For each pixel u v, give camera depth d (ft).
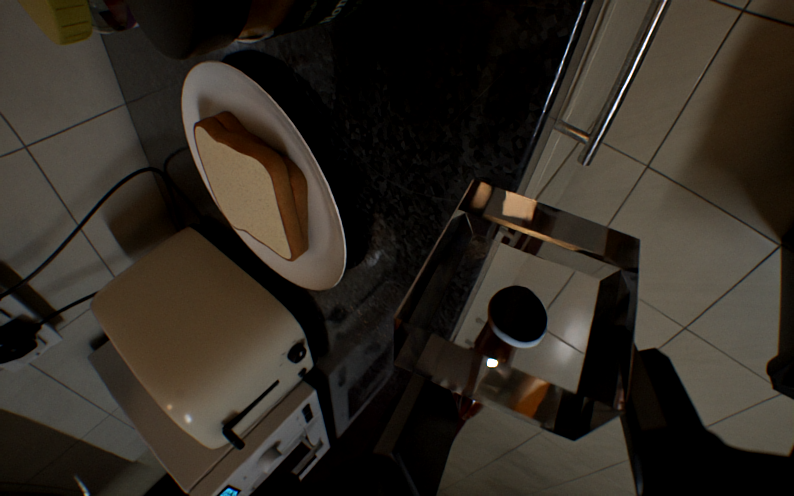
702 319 3.271
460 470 10.382
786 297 1.992
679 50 2.236
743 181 2.421
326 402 2.244
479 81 0.487
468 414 0.363
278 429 1.805
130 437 2.594
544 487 7.710
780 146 2.136
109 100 1.398
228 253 1.529
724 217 2.661
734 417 3.588
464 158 0.580
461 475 10.635
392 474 0.248
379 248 0.873
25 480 1.910
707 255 2.923
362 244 0.908
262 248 1.251
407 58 0.532
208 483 1.566
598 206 3.372
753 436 3.546
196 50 0.321
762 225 2.482
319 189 0.853
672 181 2.804
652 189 2.952
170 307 1.324
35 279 1.473
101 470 2.456
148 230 1.932
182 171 1.452
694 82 2.290
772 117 2.081
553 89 0.435
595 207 3.397
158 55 1.013
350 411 2.000
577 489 6.852
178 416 1.121
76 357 1.863
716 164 2.495
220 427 1.273
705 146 2.481
